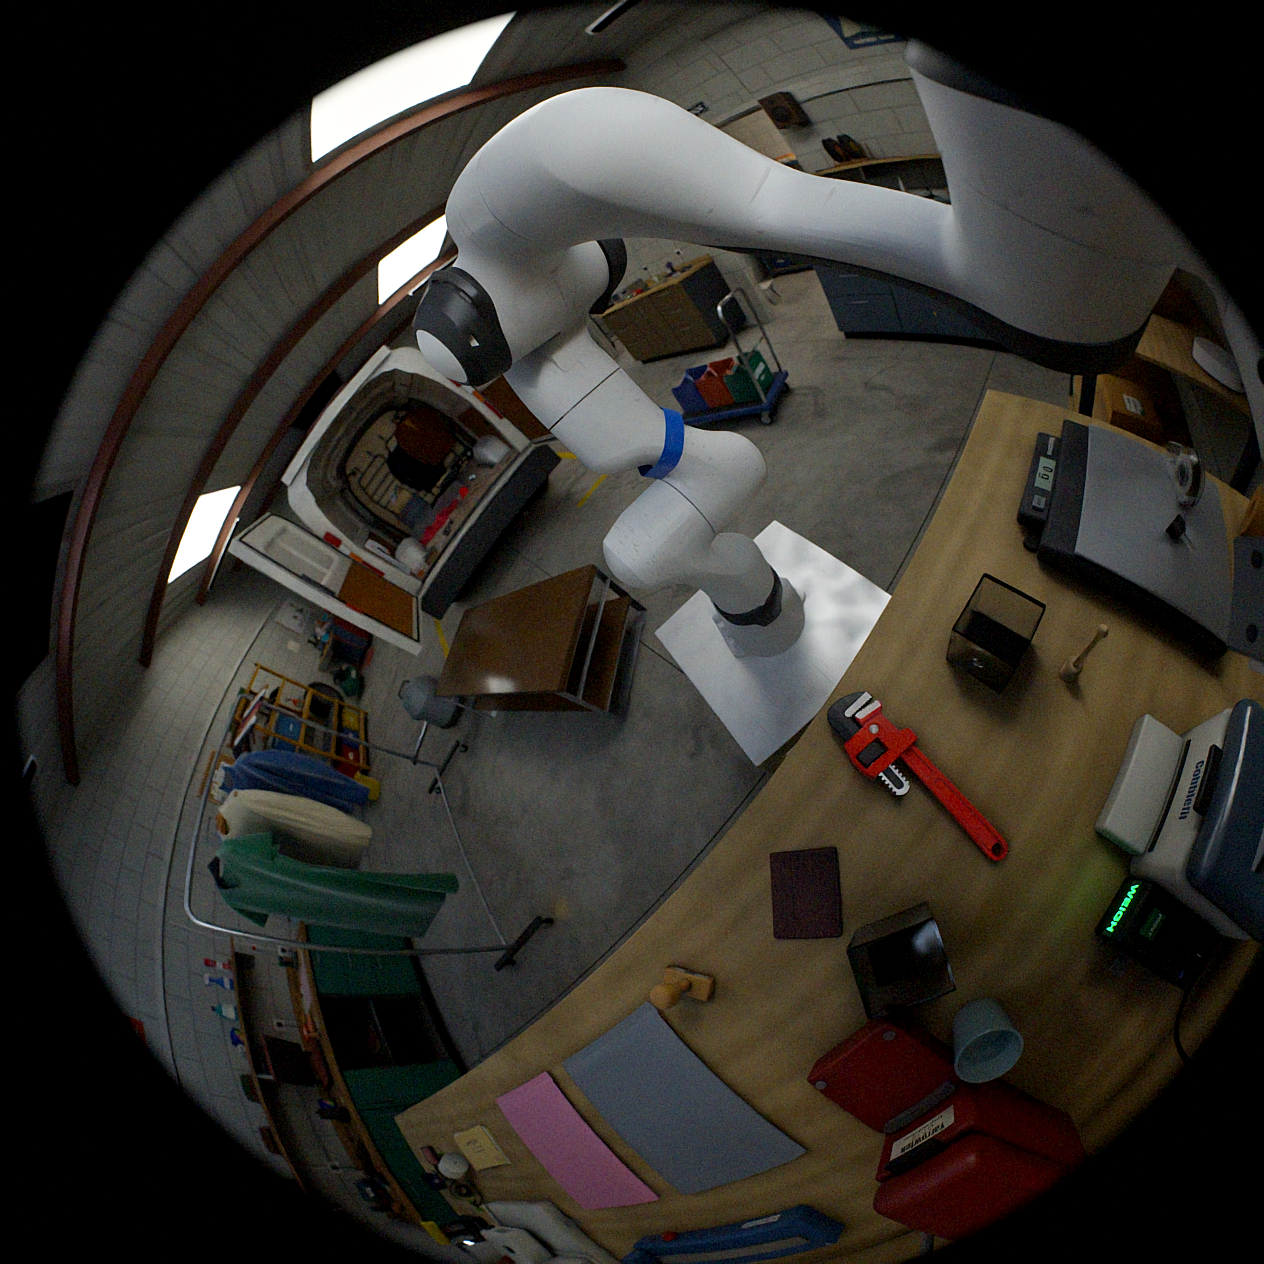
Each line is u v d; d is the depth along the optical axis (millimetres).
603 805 1613
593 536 2622
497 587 3168
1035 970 172
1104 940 137
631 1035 328
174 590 1891
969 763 311
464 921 1744
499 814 1948
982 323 98
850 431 1779
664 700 1686
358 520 2983
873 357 1956
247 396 1498
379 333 3743
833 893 326
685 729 1566
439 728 2746
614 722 1784
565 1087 321
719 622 747
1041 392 1168
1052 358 80
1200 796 86
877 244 96
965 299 94
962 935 237
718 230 119
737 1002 313
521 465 2693
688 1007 333
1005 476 391
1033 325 72
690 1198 140
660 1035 315
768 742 636
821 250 114
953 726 335
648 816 1476
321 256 985
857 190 81
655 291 2712
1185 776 124
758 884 373
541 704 1876
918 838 309
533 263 172
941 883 275
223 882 561
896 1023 203
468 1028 1365
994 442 416
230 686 2622
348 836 1080
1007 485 385
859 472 1637
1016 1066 115
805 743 419
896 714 376
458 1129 305
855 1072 186
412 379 2184
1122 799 178
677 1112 241
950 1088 123
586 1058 334
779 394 2268
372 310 2742
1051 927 185
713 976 342
